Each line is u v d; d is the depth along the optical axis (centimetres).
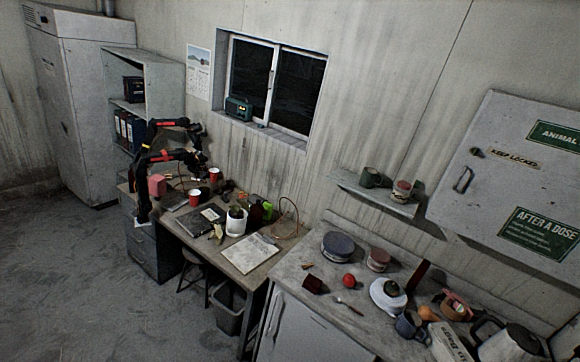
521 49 102.7
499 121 94.5
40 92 239.3
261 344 155.5
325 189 170.3
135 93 223.2
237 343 180.5
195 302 200.3
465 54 112.3
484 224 106.7
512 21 101.7
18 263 199.6
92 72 212.3
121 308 185.6
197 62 198.3
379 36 127.8
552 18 96.0
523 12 99.5
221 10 173.1
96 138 234.6
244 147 198.2
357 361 117.2
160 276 201.1
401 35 122.8
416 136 132.0
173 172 217.2
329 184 167.5
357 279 135.3
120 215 264.8
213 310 197.6
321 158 165.1
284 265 133.8
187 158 157.6
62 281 194.2
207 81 198.5
